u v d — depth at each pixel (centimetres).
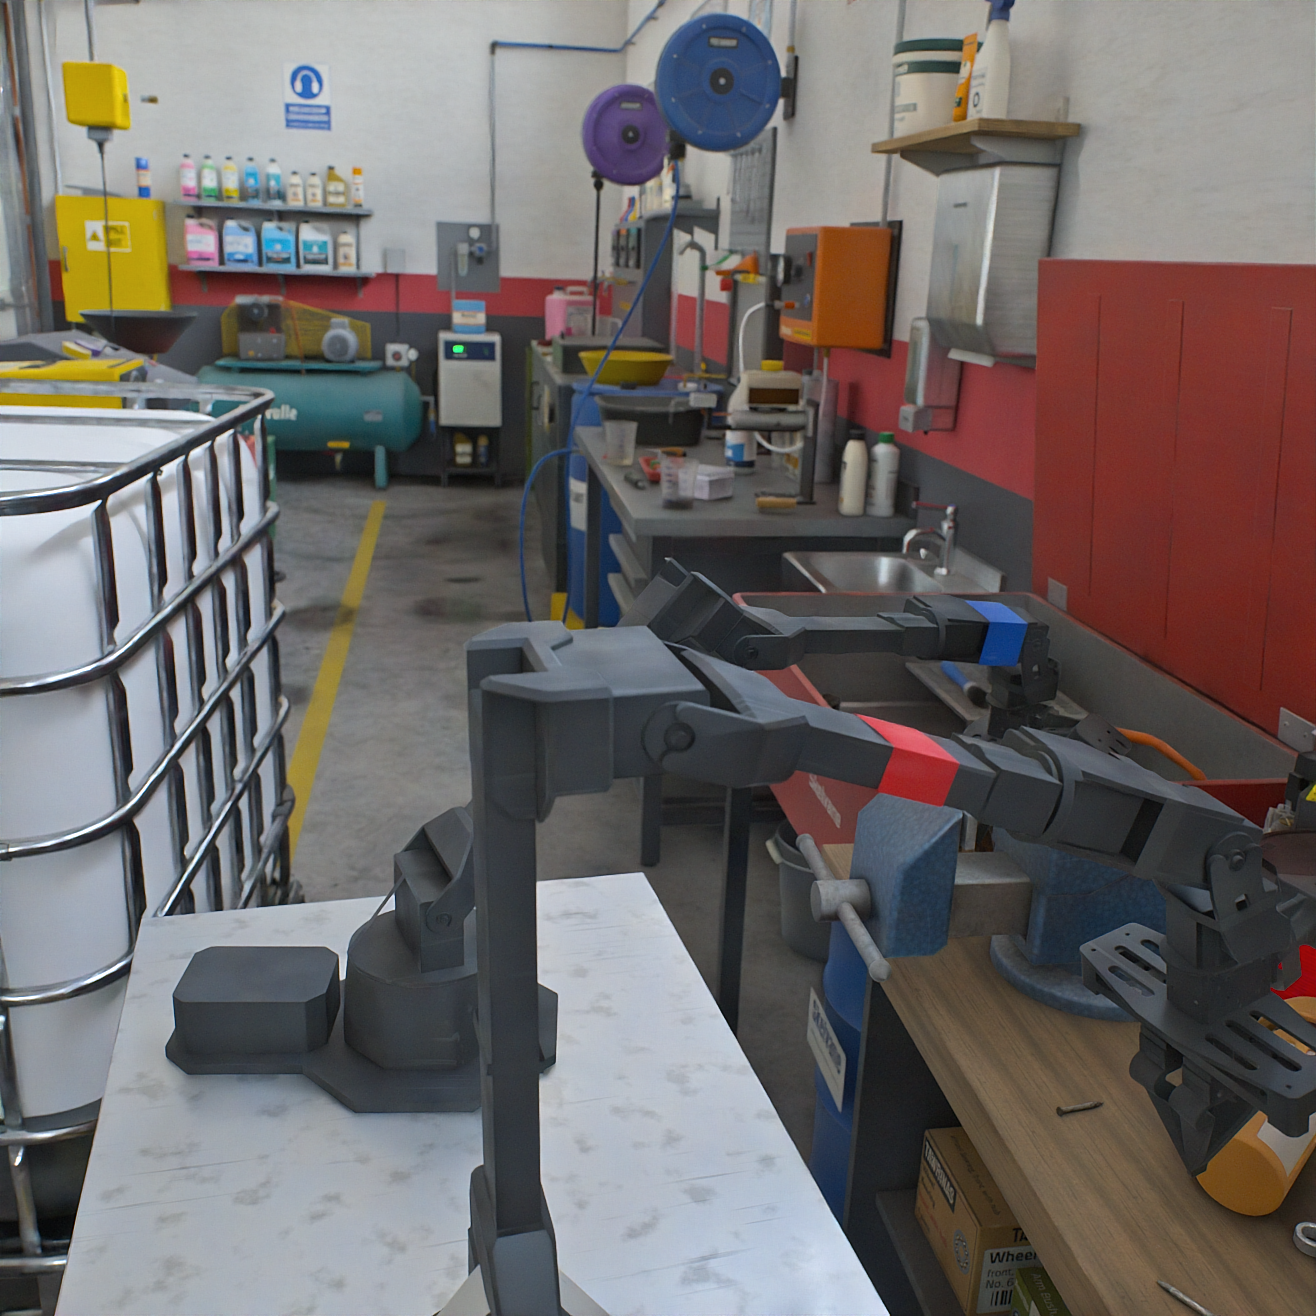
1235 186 180.7
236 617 240.2
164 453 182.3
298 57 776.3
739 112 409.5
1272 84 172.3
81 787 167.2
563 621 462.2
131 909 179.7
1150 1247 80.6
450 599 567.1
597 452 390.4
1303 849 112.1
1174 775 186.2
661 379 504.7
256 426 249.9
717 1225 84.2
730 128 410.5
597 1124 93.5
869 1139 144.1
